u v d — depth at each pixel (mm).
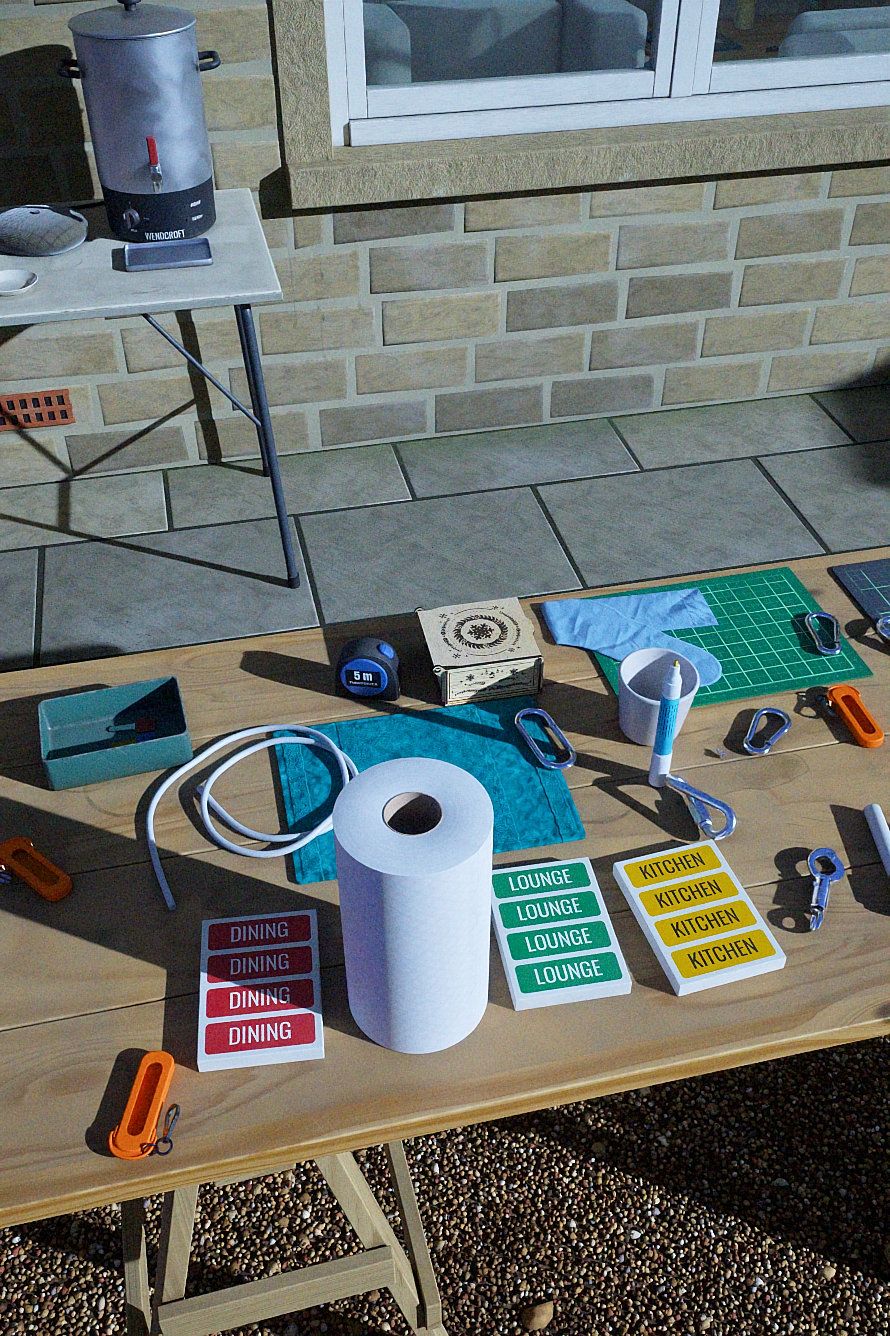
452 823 941
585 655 1457
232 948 1114
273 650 1464
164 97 2359
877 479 3196
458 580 2860
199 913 1164
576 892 1163
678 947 1115
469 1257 1672
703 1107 1842
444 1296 1639
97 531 3015
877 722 1367
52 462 3154
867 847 1227
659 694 1366
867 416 3452
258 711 1382
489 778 1294
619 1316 1620
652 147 2945
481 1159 1785
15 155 2685
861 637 1483
